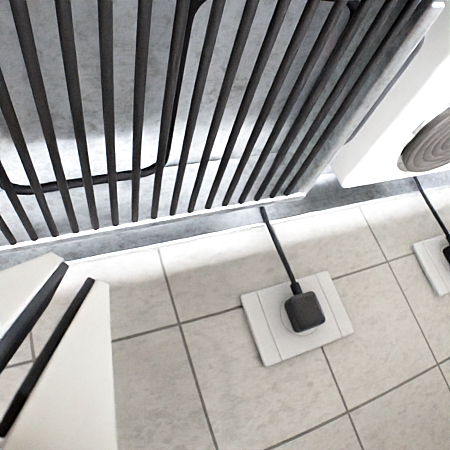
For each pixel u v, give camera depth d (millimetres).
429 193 581
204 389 352
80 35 189
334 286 439
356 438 360
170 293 394
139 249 399
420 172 442
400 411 386
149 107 257
